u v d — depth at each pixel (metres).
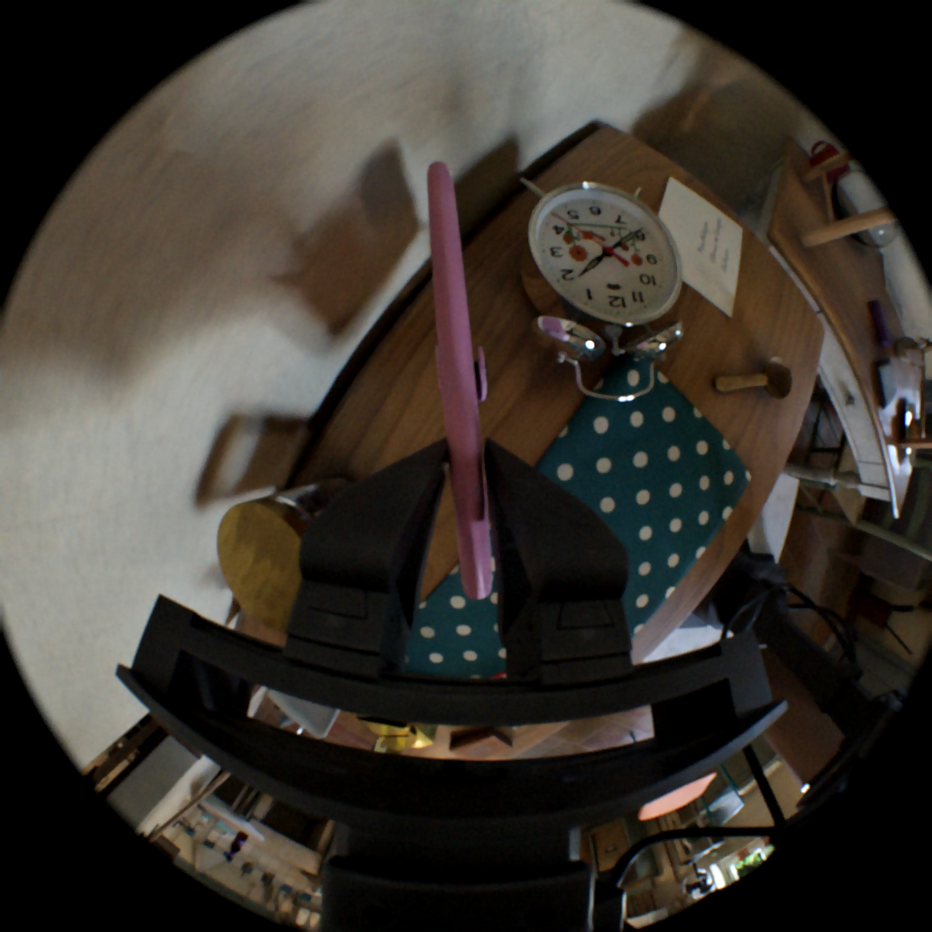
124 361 0.066
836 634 0.120
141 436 0.094
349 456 0.257
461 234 0.247
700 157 0.421
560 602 0.055
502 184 0.219
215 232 0.071
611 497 0.242
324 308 0.178
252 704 0.925
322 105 0.054
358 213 0.133
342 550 0.053
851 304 0.176
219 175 0.051
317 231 0.121
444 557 0.260
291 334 0.167
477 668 0.270
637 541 0.244
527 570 0.063
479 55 0.061
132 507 0.103
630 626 0.253
